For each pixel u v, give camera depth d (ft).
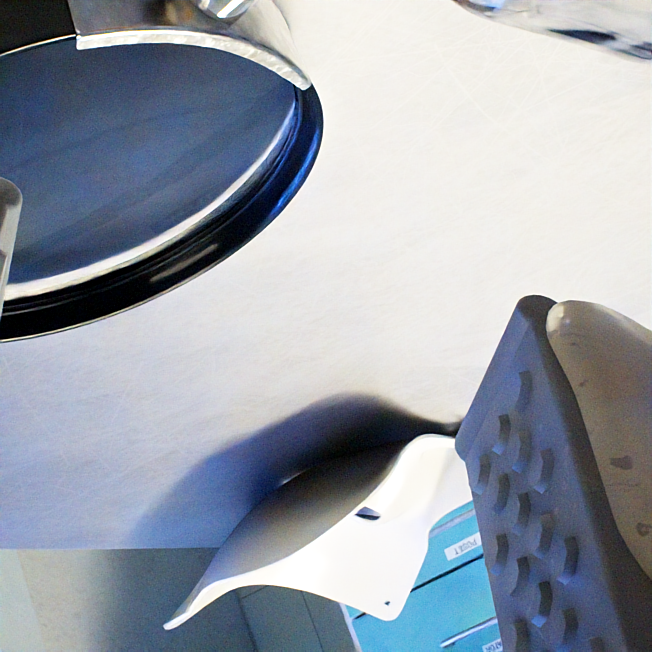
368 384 1.550
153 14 0.715
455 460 1.892
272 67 0.783
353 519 1.909
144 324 1.196
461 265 1.325
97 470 1.500
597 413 0.298
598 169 1.229
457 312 1.439
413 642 6.772
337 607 9.562
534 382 0.317
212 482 1.684
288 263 1.185
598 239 1.389
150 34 0.713
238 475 1.694
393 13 0.888
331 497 1.574
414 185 1.132
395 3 0.878
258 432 1.570
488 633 6.533
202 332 1.256
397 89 0.980
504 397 0.334
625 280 1.535
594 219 1.335
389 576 2.064
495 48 0.973
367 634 6.936
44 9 0.700
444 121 1.048
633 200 1.326
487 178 1.167
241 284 1.191
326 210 1.118
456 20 0.921
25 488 1.474
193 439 1.515
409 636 6.790
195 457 1.574
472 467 0.340
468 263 1.326
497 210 1.235
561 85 1.058
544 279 1.440
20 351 1.158
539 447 0.306
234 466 1.655
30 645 8.140
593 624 0.261
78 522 1.649
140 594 9.268
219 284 1.175
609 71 1.063
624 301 1.602
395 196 1.138
